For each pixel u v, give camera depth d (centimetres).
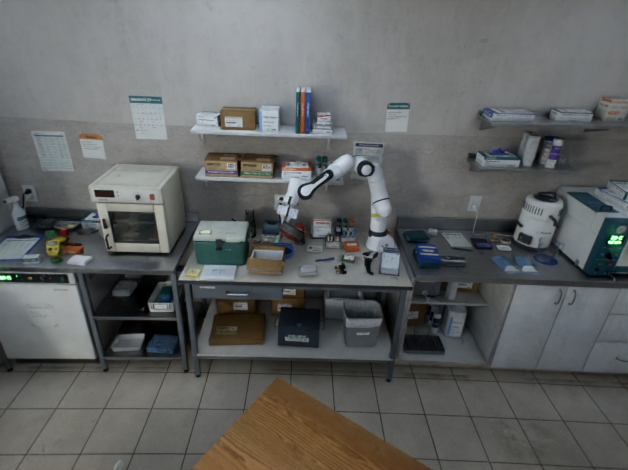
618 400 292.2
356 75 262.3
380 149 284.9
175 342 297.4
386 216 284.6
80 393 278.7
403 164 290.3
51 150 285.0
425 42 253.8
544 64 260.5
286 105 270.8
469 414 275.2
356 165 257.7
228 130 258.3
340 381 293.7
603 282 259.0
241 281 250.3
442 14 247.0
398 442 254.8
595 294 267.2
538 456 252.1
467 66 260.4
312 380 293.5
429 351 302.3
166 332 311.6
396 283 254.6
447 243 294.3
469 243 294.6
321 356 284.0
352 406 275.8
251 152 285.8
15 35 252.4
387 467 139.0
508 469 244.0
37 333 278.3
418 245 274.1
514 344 287.4
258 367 302.3
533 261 277.0
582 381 305.3
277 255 267.5
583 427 271.5
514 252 286.6
